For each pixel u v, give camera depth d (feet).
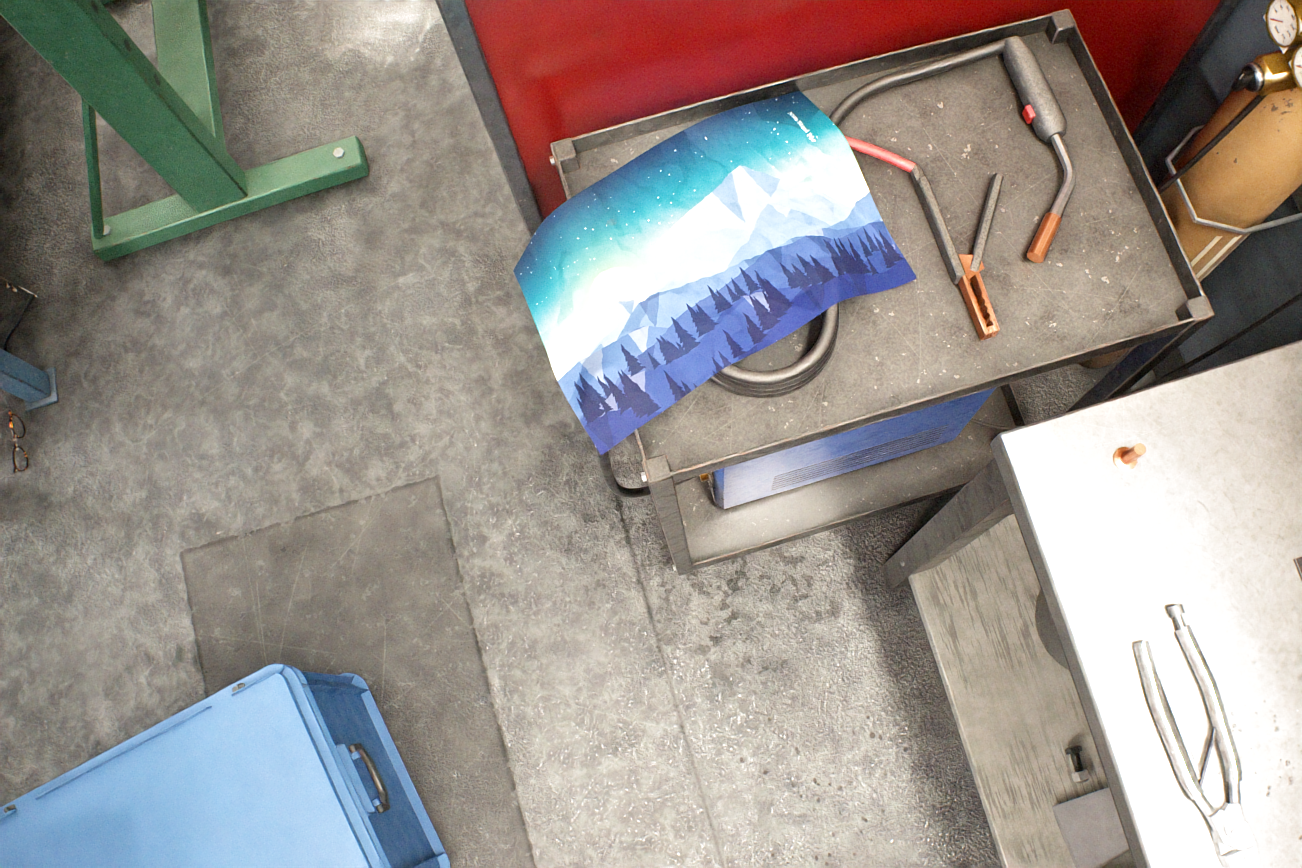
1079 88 3.802
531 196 4.270
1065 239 3.650
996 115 3.787
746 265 3.511
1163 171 5.344
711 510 5.686
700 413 3.555
